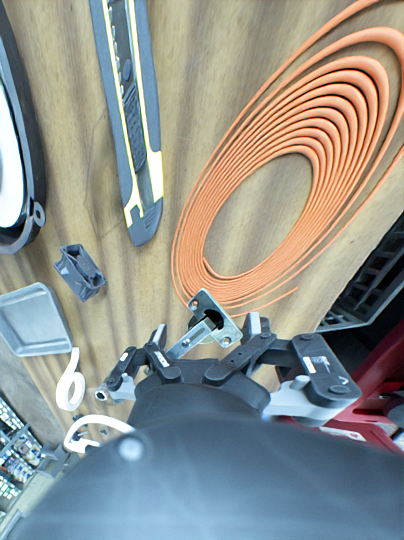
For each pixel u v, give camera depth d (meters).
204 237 0.215
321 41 0.156
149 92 0.172
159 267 0.248
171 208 0.212
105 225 0.242
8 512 2.808
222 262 0.224
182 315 0.276
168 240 0.228
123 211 0.227
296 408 0.100
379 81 0.157
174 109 0.182
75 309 0.337
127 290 0.281
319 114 0.165
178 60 0.172
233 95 0.171
